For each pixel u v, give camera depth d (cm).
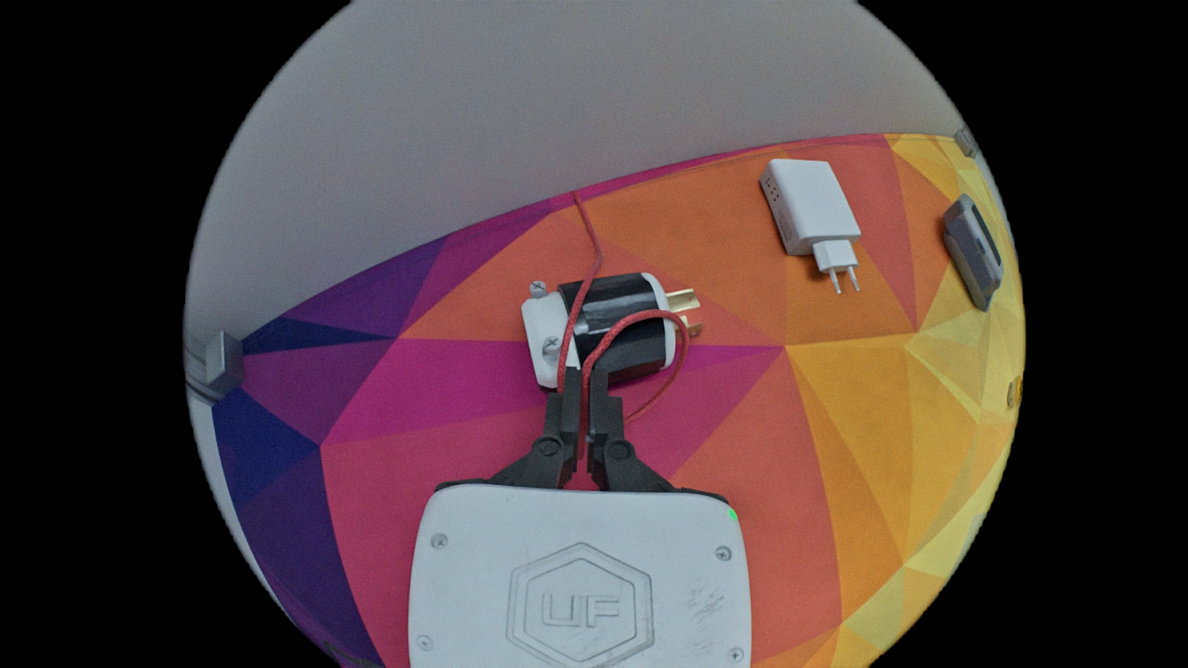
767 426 25.8
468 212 27.1
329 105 13.6
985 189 37.2
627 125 24.9
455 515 11.5
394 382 25.4
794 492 24.6
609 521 11.8
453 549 10.6
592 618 9.3
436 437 24.6
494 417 25.2
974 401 27.0
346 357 25.6
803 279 28.9
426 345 26.2
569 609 9.5
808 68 23.0
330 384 25.0
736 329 27.5
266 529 21.1
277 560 20.4
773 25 18.3
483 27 14.1
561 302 22.1
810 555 23.4
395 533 22.6
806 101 27.2
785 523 24.0
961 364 27.9
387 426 24.5
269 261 20.4
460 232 28.5
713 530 11.8
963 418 26.5
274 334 25.6
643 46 18.6
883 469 25.1
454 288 27.3
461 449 24.5
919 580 22.1
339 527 22.3
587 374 18.9
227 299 20.0
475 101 18.4
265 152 13.1
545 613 9.3
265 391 24.3
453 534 11.0
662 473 24.7
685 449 25.2
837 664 20.1
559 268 28.1
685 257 28.8
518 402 25.5
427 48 13.8
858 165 33.0
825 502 24.4
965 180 36.0
